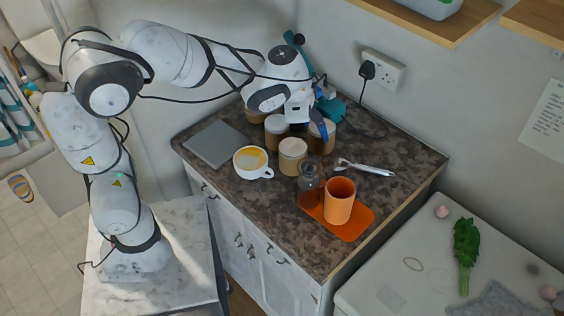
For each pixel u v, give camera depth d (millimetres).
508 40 998
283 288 1409
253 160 1255
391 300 1094
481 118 1172
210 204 1505
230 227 1476
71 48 776
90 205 961
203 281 1221
